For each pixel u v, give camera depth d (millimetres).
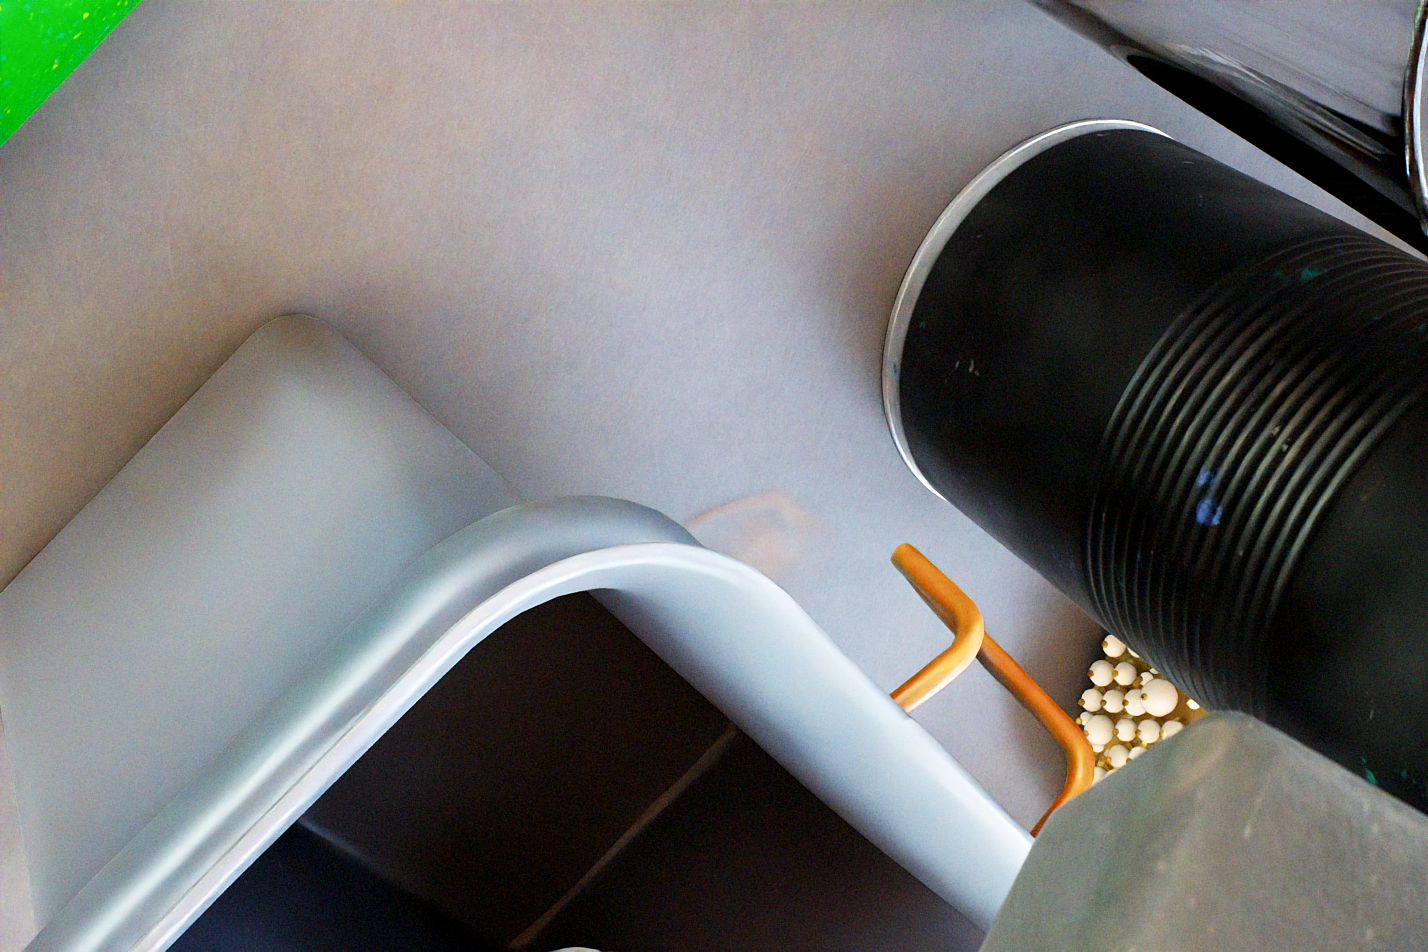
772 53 359
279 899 344
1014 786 503
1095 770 493
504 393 365
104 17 248
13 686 297
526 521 227
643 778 426
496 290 353
